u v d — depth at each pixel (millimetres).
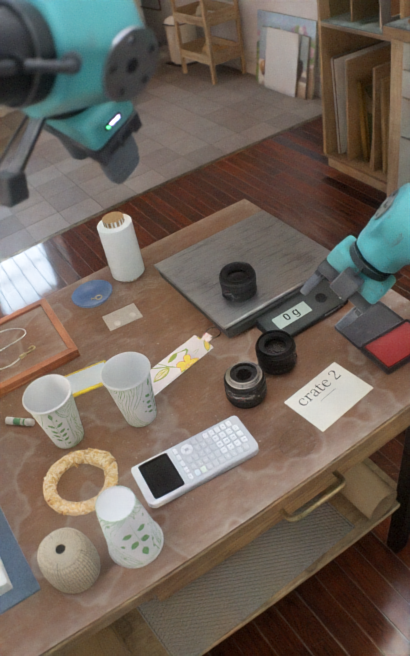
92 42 317
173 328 1110
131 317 1151
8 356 1105
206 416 942
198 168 3188
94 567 739
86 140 463
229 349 1046
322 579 1449
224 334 1076
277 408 931
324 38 2531
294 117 3506
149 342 1092
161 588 761
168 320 1130
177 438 919
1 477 912
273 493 819
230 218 1361
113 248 1165
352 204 2695
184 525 804
